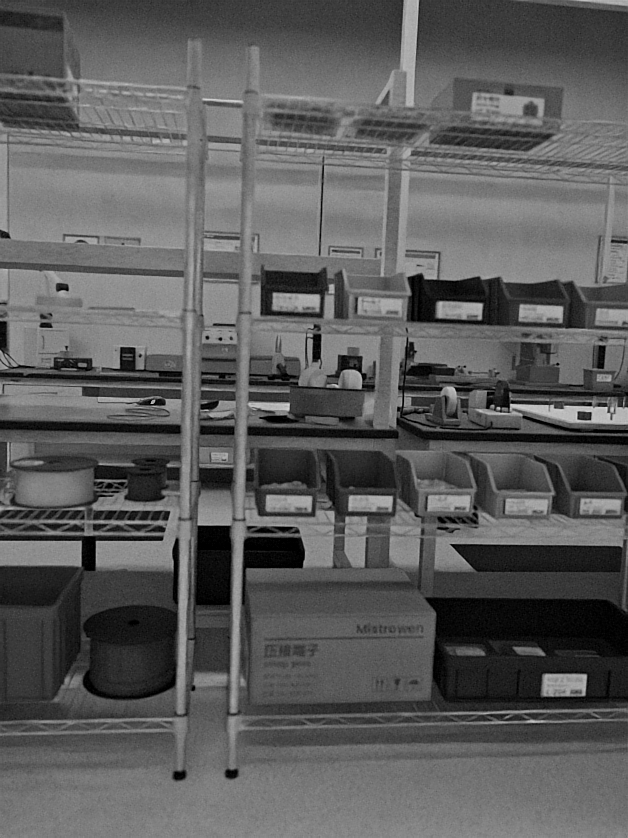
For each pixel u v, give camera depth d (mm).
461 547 3566
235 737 1651
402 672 1731
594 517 1748
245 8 4588
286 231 4777
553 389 4384
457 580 2511
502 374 5056
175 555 2157
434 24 4730
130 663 1700
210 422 2111
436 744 1833
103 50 4523
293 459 1864
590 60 4871
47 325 4488
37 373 3964
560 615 2141
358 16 4671
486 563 3322
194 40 1467
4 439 2023
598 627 2154
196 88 1475
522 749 1826
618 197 5002
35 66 1546
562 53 4845
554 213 4965
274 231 4768
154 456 4726
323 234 4806
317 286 1792
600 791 1666
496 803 1607
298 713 1956
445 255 4914
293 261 2064
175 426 2042
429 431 2130
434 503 1706
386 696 1733
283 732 1859
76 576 1846
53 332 4449
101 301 4696
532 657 1734
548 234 4977
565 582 2536
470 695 1742
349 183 4787
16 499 1674
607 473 1836
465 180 4870
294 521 3973
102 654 1710
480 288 1715
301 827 1503
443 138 1760
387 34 4704
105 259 2005
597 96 4905
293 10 4622
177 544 2220
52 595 1918
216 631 2470
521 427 2227
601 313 1686
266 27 4615
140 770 1675
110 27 4512
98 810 1530
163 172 4647
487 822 1542
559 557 3463
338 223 4809
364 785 1653
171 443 2076
